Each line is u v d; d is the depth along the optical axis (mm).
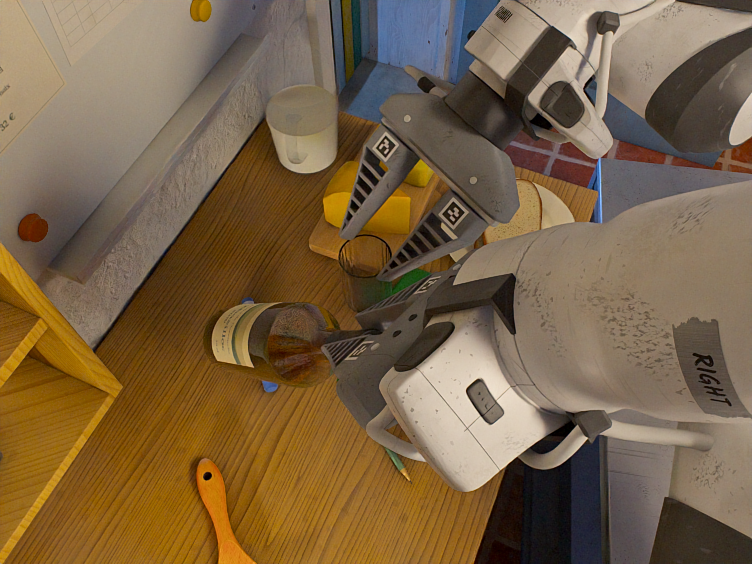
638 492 811
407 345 359
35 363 650
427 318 319
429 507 753
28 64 599
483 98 488
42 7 593
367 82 2363
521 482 1617
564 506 1327
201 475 758
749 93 459
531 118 506
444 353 287
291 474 774
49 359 623
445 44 2218
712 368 213
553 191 992
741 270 203
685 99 474
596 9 453
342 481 769
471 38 498
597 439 1344
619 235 248
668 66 483
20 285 473
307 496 761
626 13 459
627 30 484
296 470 777
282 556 727
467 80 499
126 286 891
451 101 504
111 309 877
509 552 1533
